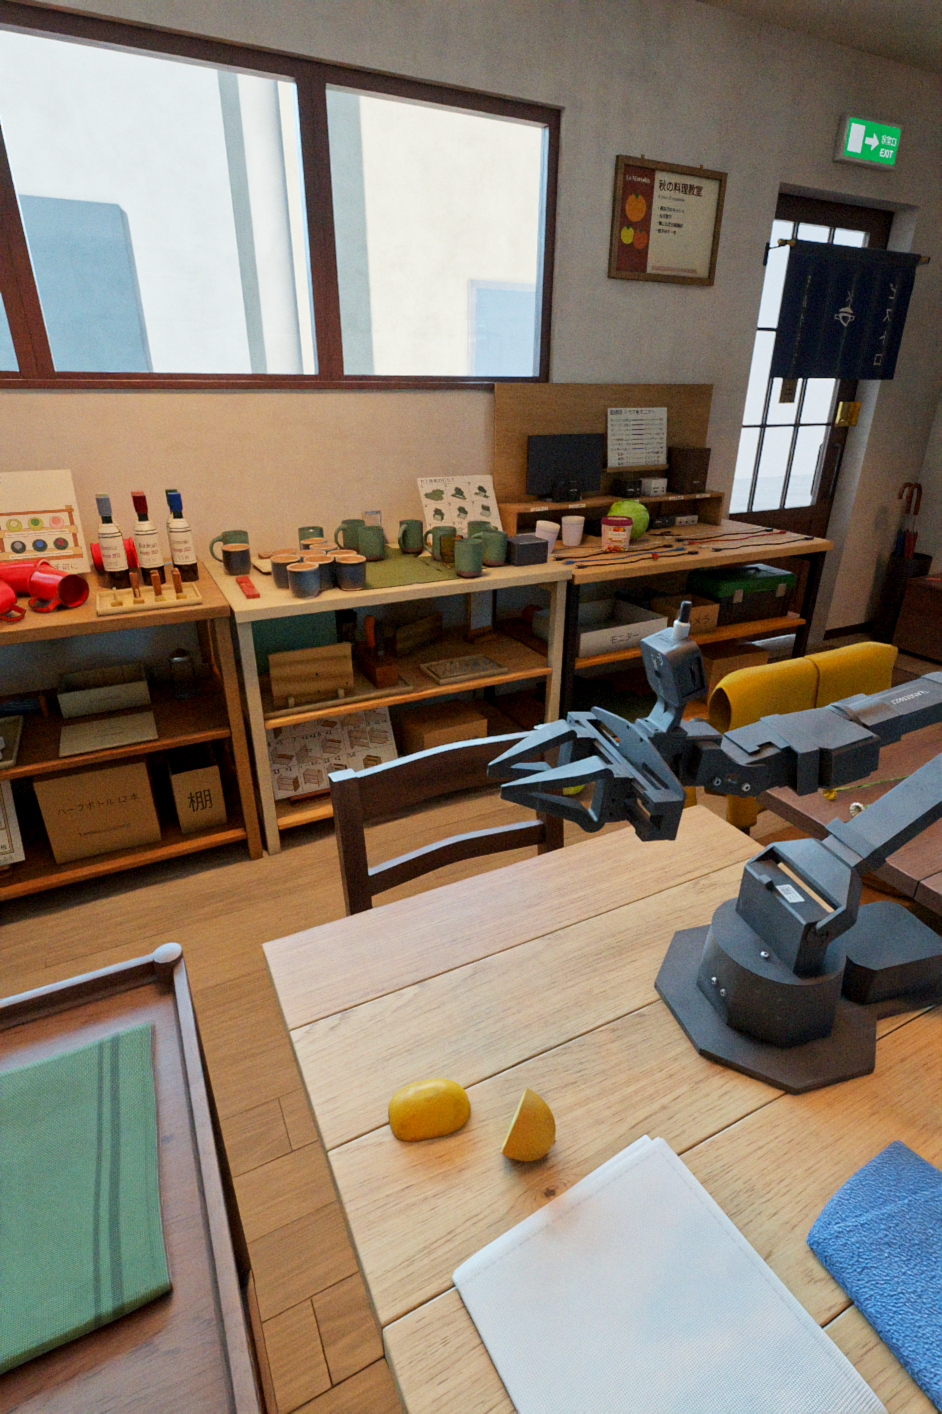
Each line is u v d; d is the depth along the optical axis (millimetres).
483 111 2211
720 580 2705
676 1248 505
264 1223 1181
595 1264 496
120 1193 544
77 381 1966
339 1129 591
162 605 1714
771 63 2548
